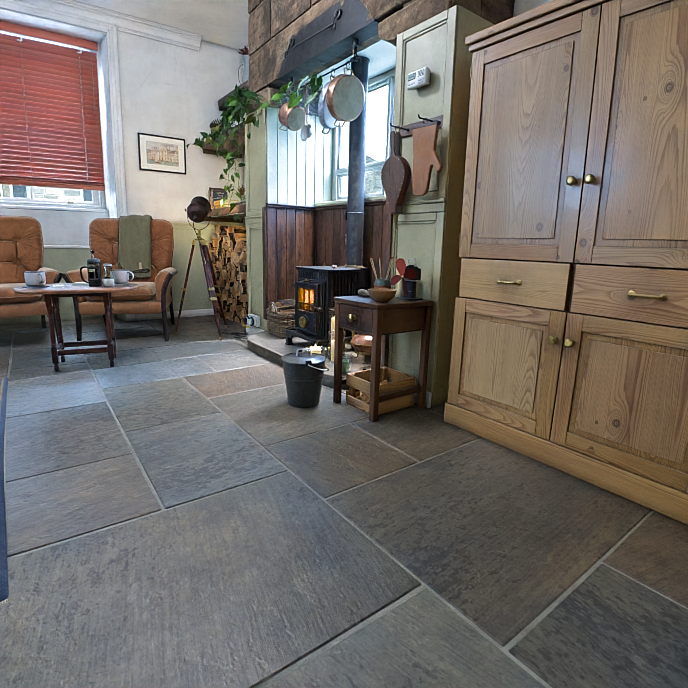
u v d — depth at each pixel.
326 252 3.426
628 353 1.288
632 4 1.164
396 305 1.829
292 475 1.434
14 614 0.849
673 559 1.056
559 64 1.351
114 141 3.756
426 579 0.990
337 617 0.880
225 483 1.373
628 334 1.280
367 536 1.143
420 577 0.997
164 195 4.103
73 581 0.946
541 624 0.868
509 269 1.581
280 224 3.318
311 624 0.861
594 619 0.879
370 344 2.528
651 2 1.127
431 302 1.956
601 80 1.256
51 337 2.434
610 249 1.295
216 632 0.835
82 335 3.456
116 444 1.613
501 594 0.947
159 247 3.662
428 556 1.066
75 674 0.734
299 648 0.807
